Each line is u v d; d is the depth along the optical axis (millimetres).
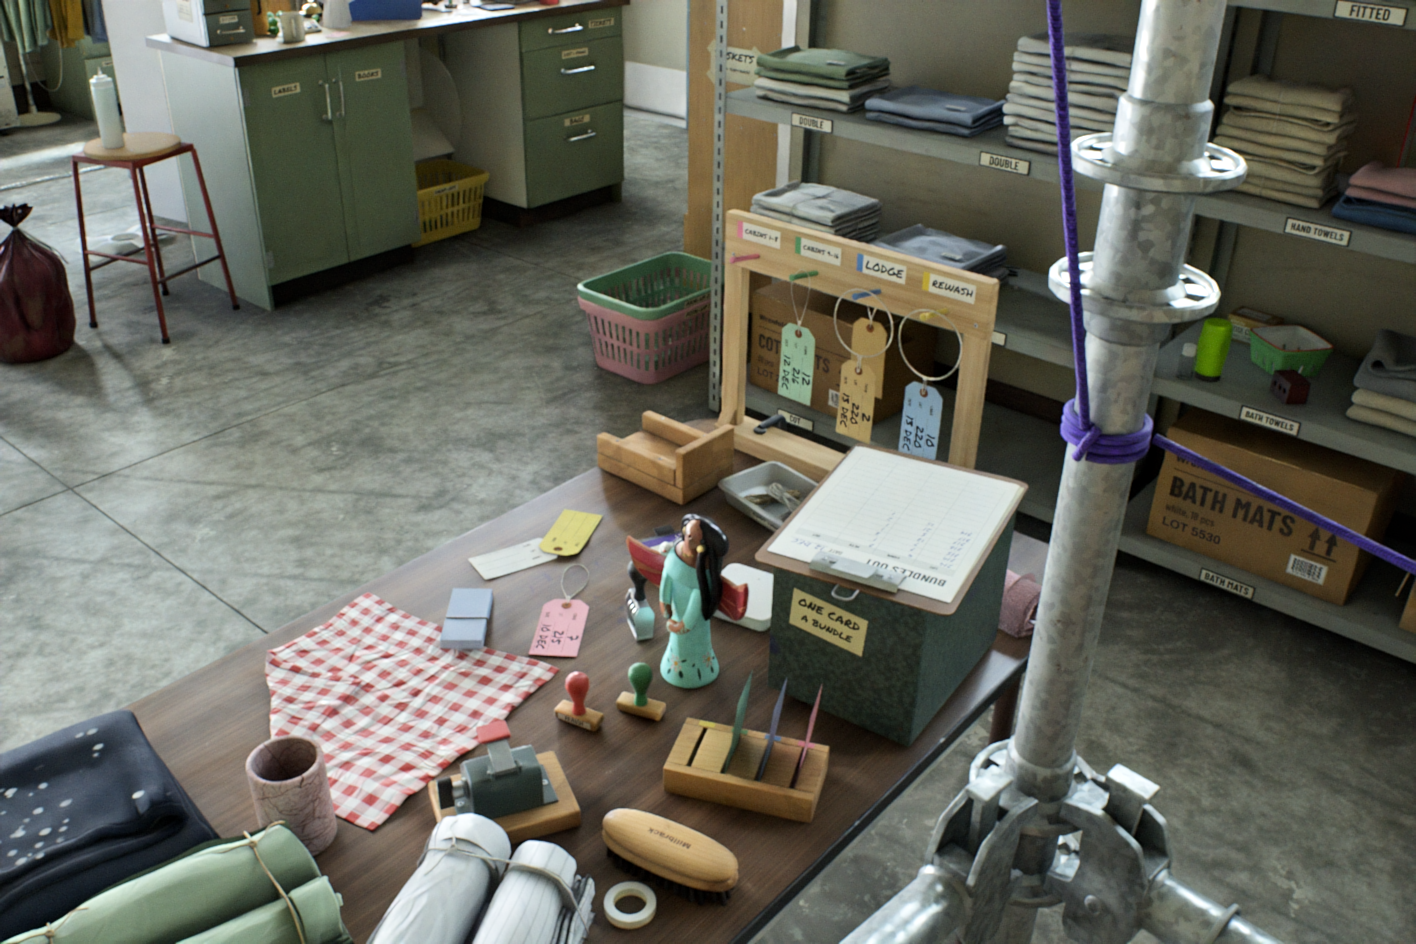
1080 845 1035
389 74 4527
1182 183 765
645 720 1441
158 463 3484
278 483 3396
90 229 5322
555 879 1137
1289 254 2982
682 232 5365
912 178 3607
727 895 1206
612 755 1387
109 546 3100
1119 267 829
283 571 3017
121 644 2746
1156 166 786
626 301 4170
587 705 1462
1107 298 835
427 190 5033
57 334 4095
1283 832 2296
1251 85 2534
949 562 1353
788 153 3865
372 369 4066
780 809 1301
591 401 3879
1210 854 2247
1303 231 2492
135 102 5243
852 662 1392
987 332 1664
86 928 1055
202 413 3766
